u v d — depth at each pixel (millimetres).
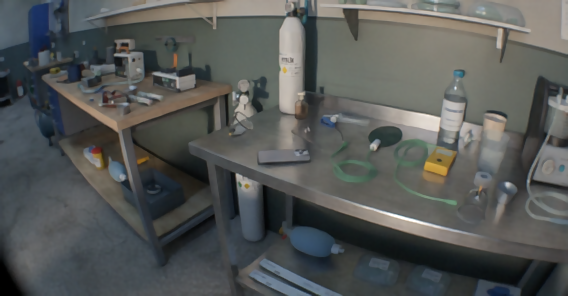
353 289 1112
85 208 1748
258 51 1466
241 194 1572
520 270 971
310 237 1290
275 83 1461
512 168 773
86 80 1622
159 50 1935
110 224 1648
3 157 2158
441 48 1010
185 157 2078
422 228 589
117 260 1356
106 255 1370
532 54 811
